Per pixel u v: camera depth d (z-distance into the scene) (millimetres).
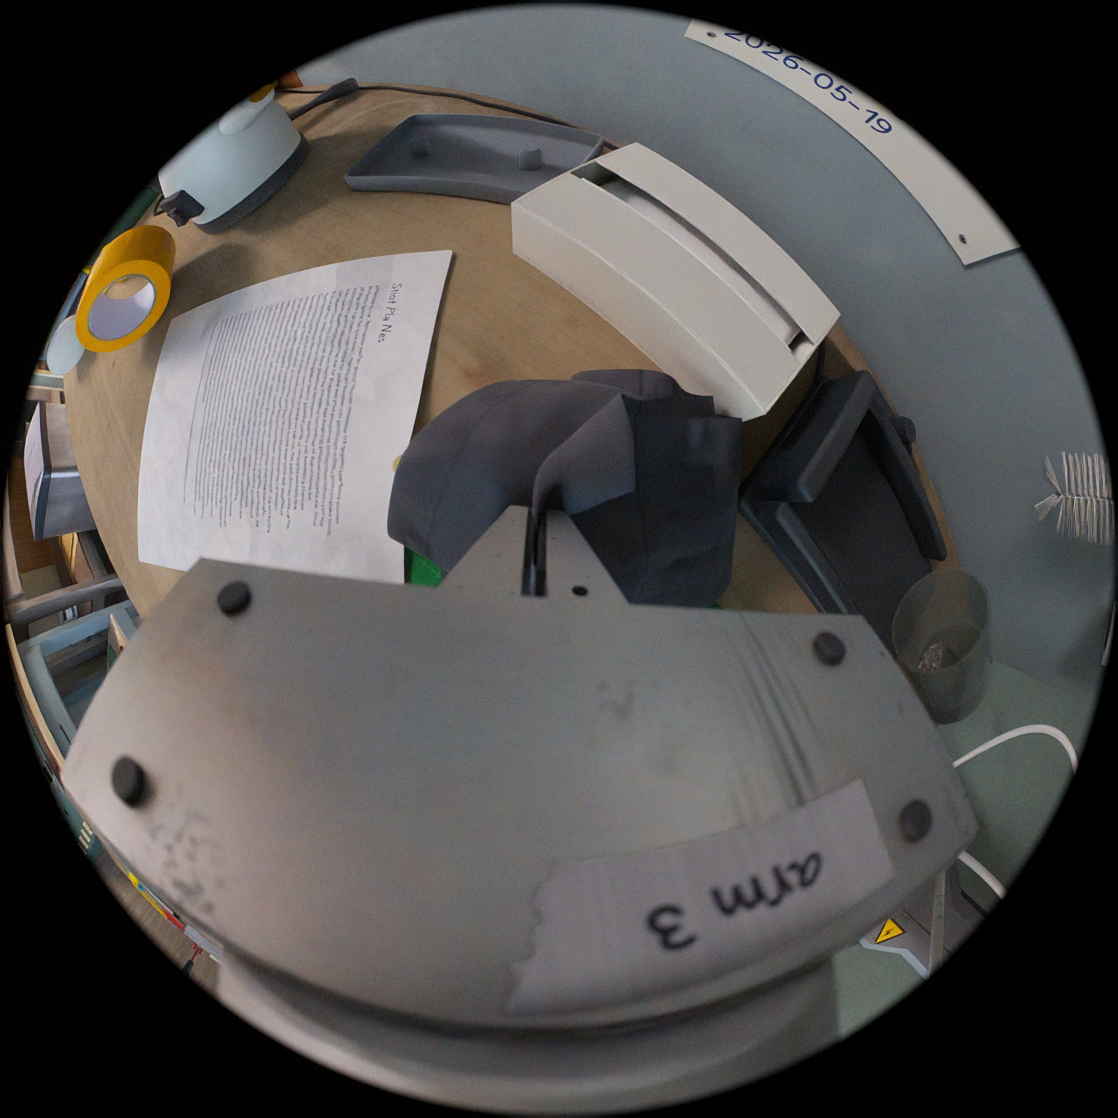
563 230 137
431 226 172
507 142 158
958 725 260
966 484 190
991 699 225
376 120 136
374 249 171
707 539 175
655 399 145
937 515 234
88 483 156
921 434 211
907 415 213
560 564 93
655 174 132
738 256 144
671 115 116
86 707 544
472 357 190
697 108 98
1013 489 133
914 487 183
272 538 193
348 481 193
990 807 134
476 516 170
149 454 170
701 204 137
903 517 214
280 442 185
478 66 100
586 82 107
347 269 170
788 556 200
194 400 170
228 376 172
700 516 170
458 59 88
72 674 533
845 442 153
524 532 104
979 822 137
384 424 190
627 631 50
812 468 154
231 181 89
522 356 193
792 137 82
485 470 155
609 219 137
